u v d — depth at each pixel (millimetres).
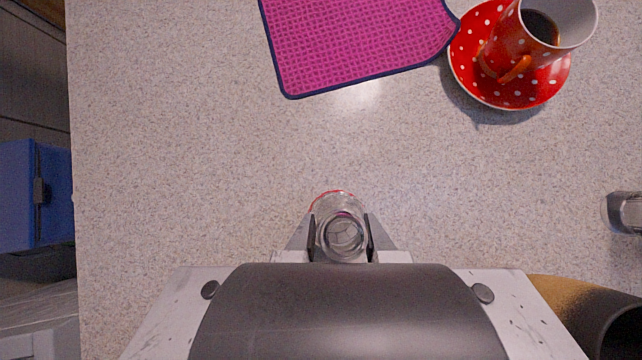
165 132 280
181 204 269
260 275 57
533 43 204
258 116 280
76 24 302
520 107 252
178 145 278
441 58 284
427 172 267
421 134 272
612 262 250
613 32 283
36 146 506
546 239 254
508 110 274
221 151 276
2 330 299
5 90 681
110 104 286
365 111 278
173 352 58
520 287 66
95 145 280
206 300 68
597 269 249
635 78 275
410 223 260
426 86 280
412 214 261
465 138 271
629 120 269
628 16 285
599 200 258
